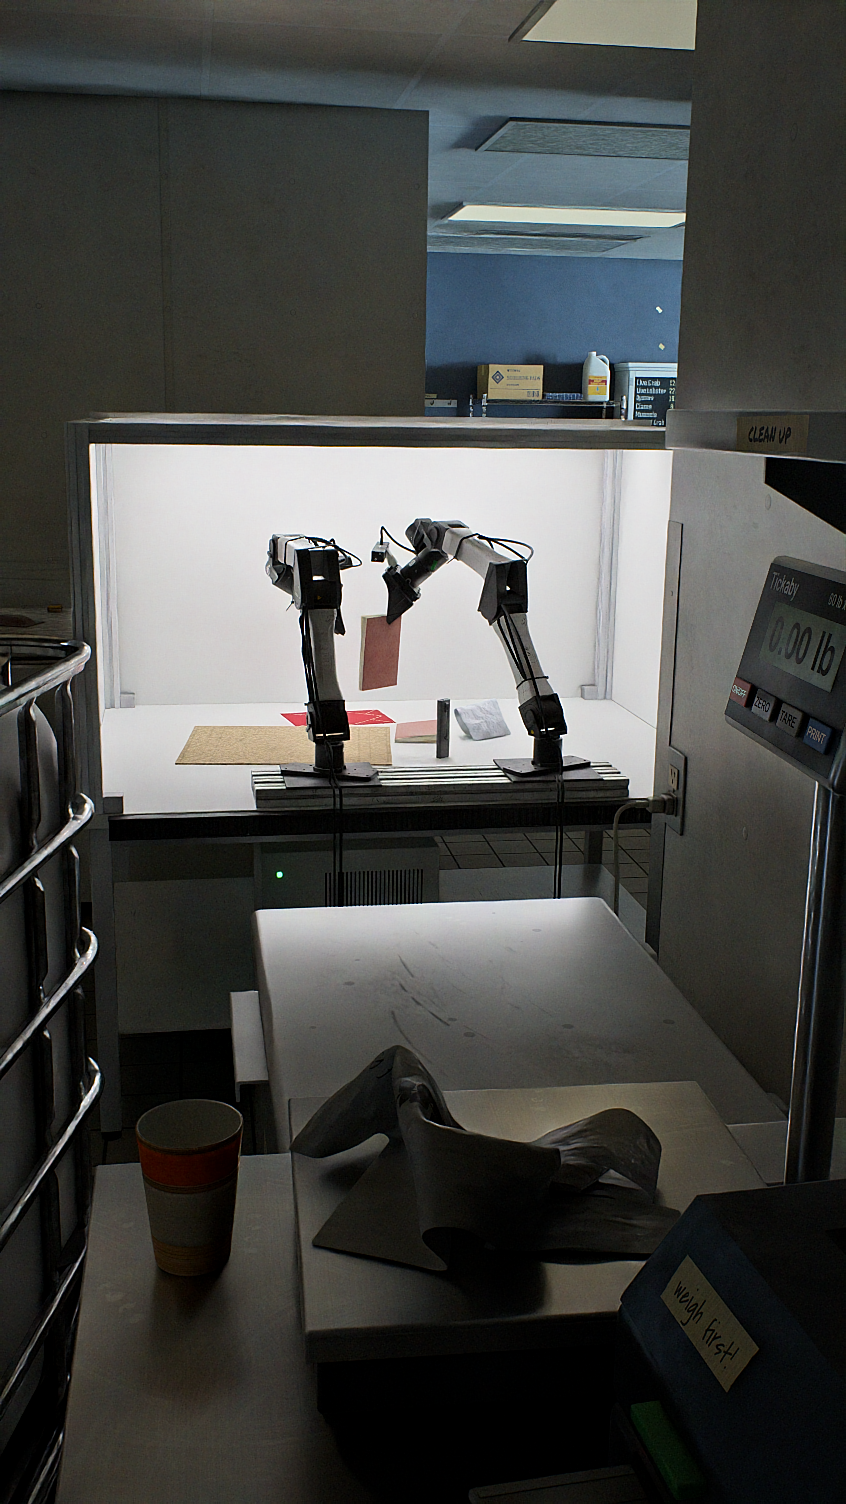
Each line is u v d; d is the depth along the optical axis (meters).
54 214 4.577
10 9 3.558
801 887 1.627
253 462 3.848
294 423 3.804
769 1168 1.217
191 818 2.889
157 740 3.534
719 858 1.881
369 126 4.661
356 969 1.767
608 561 4.035
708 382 1.883
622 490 3.981
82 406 4.723
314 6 3.489
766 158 1.680
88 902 4.528
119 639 3.896
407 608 3.355
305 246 4.716
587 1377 0.904
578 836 5.316
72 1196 2.120
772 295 1.672
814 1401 0.640
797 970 1.642
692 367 1.942
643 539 3.814
